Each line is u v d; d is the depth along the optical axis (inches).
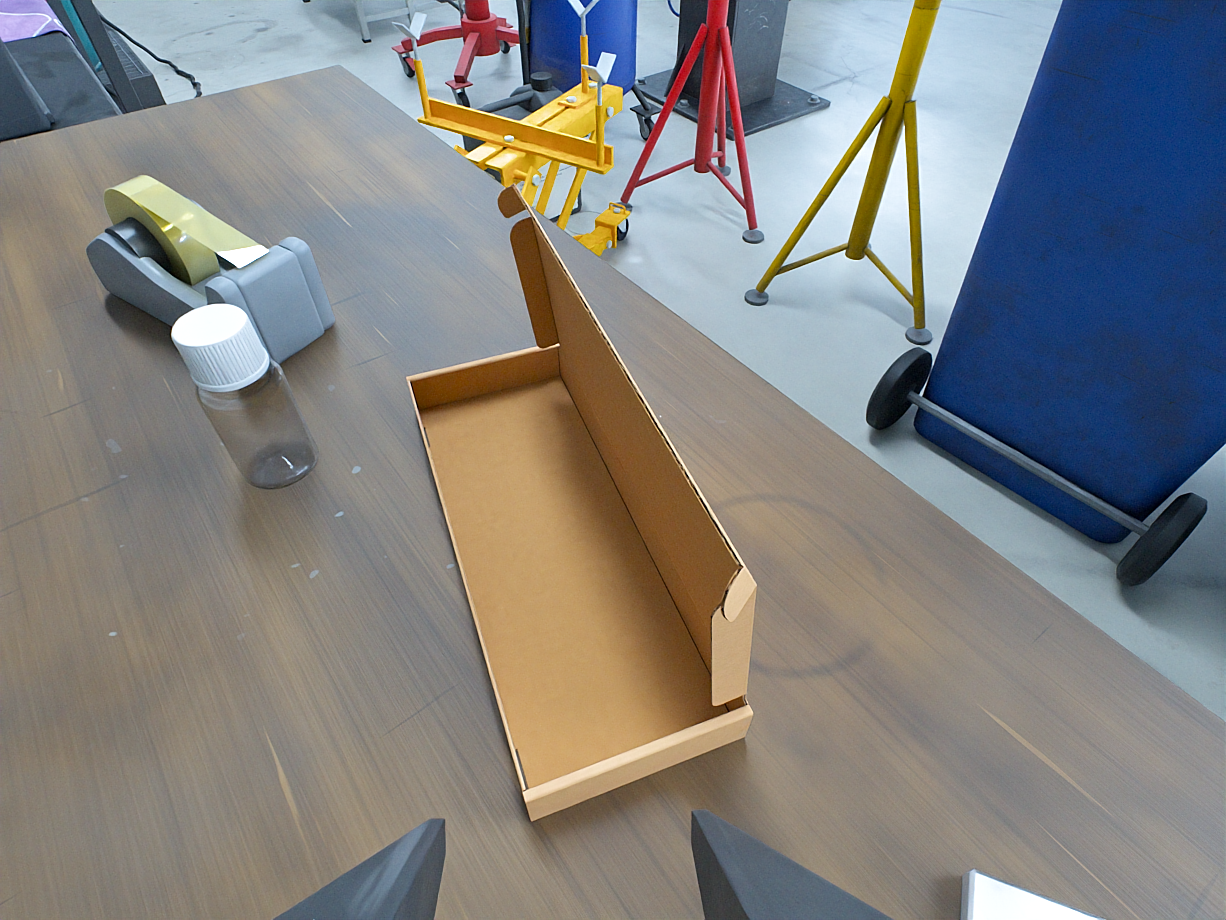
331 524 12.79
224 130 23.79
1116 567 54.39
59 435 14.28
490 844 9.28
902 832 9.37
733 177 96.58
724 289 79.05
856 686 10.73
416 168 21.97
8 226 19.66
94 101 30.29
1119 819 9.47
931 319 75.34
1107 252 44.17
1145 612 51.77
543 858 9.17
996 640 11.23
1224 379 43.04
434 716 10.43
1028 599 11.73
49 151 22.74
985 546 12.45
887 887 8.95
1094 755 10.03
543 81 80.17
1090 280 45.80
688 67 78.47
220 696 10.64
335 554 12.35
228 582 11.97
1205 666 48.94
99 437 14.24
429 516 12.91
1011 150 45.88
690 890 8.93
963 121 108.55
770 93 112.52
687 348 16.11
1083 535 56.42
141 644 11.21
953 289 79.00
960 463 61.59
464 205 20.45
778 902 3.25
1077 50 39.82
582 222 88.70
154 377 15.46
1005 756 10.03
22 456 13.90
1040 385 52.31
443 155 22.56
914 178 65.21
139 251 15.48
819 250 84.36
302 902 3.32
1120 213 42.50
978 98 114.40
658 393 15.11
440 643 11.21
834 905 3.21
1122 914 8.74
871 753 10.06
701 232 87.10
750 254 83.80
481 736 10.23
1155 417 47.31
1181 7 35.65
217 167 22.01
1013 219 47.40
